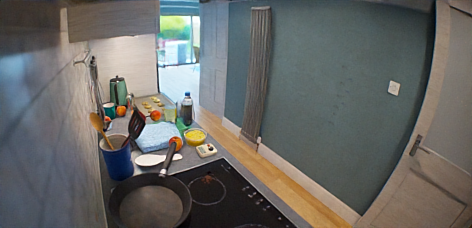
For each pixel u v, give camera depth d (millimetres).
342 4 1006
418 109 584
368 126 995
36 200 149
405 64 649
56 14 356
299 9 1403
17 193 116
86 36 539
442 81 346
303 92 1579
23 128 166
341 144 1242
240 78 2430
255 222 513
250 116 2310
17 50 164
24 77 185
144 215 549
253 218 529
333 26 1145
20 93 170
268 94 2020
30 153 171
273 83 1922
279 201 587
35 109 214
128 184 649
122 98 1358
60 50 402
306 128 1596
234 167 782
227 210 572
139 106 1424
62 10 420
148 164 800
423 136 495
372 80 928
